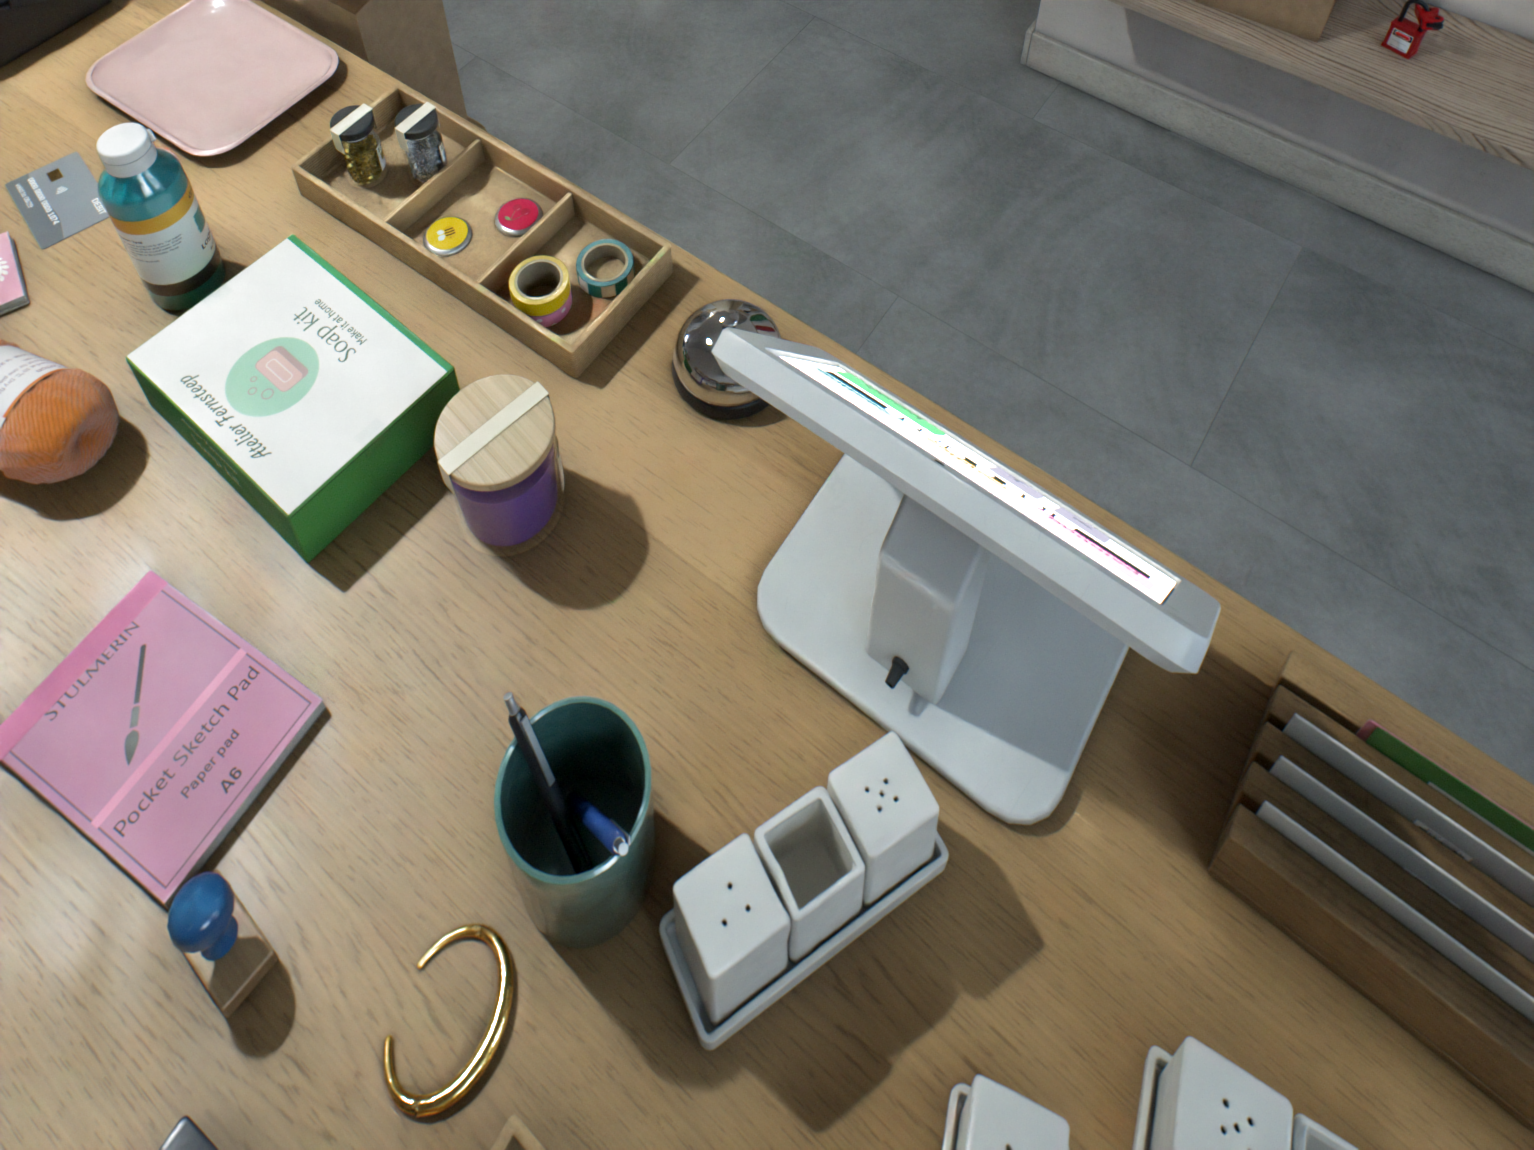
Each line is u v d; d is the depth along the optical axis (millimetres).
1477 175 2084
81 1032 729
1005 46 2539
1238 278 2149
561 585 872
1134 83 2363
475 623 857
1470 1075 707
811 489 915
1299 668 808
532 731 709
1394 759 770
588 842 768
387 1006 728
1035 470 924
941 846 755
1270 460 1928
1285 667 809
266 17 1249
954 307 2109
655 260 1011
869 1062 709
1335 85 1862
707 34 2574
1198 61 2268
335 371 919
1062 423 1965
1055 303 2114
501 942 739
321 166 1111
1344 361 2043
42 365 931
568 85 2478
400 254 1050
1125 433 1955
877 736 808
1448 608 1790
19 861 782
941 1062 709
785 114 2416
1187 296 2124
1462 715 1703
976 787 780
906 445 678
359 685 834
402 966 739
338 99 1189
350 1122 700
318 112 1178
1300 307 2111
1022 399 1993
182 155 1145
